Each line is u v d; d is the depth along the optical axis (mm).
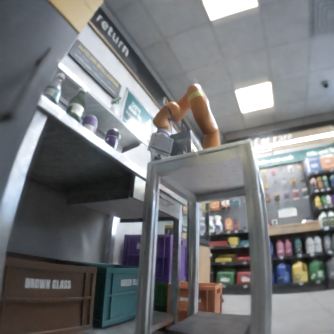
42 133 580
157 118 1054
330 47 1945
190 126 3728
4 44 243
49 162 774
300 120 3293
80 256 1164
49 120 521
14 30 257
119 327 705
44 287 518
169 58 2493
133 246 1429
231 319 634
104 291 722
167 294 1159
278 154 3207
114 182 877
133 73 2095
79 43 1388
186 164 683
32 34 292
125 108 1889
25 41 279
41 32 310
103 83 1616
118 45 1889
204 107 863
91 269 693
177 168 695
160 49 2368
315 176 2649
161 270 1257
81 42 1437
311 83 2559
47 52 282
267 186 3026
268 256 763
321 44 1946
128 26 2070
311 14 1631
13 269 450
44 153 703
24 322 424
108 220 1461
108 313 715
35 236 928
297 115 3262
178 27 2071
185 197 981
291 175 3004
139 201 852
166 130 1070
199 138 4156
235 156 601
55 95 617
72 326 556
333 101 2791
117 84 1801
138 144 1669
